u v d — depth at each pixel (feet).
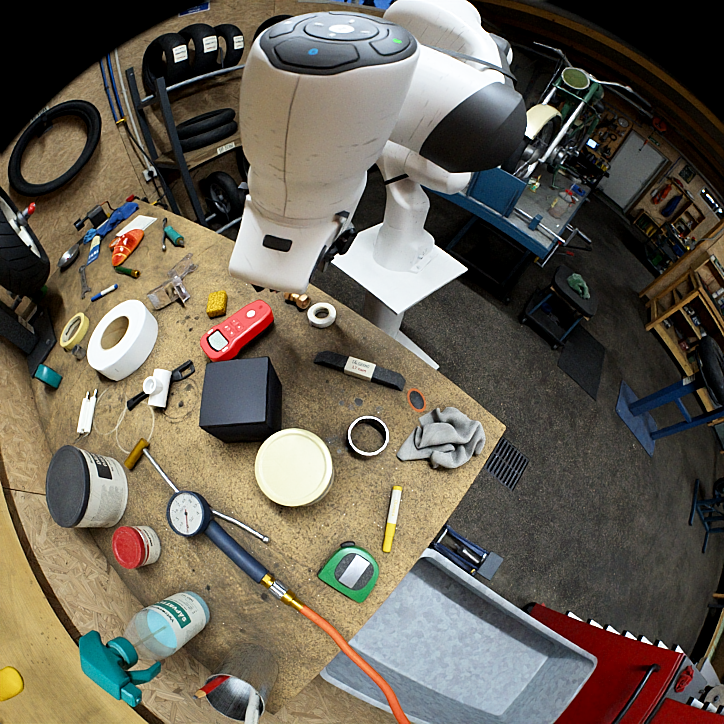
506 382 4.912
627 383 5.532
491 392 4.814
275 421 1.194
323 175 0.346
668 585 4.347
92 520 0.877
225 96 2.197
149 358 1.320
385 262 2.338
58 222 1.705
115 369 1.157
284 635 1.088
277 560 1.177
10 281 0.463
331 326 1.490
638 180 7.692
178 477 1.200
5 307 0.648
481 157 0.390
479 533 4.189
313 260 0.572
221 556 1.143
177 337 1.372
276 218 0.487
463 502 4.280
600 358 5.529
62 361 1.219
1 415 0.655
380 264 2.381
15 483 0.617
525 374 5.025
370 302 2.953
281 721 0.945
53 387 1.165
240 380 1.049
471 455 1.314
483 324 5.186
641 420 5.292
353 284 5.048
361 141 0.276
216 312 1.386
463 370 4.847
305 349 1.439
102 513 0.934
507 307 5.421
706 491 5.349
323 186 0.387
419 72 0.207
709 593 4.463
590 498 4.587
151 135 1.930
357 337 1.491
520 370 5.030
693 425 3.849
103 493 0.935
